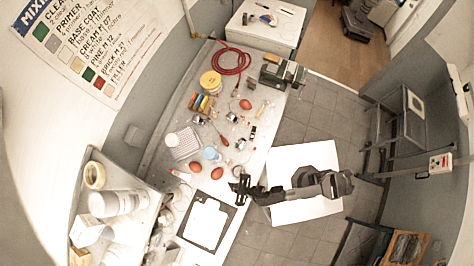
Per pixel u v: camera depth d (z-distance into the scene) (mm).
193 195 894
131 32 498
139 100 722
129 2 411
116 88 548
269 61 1003
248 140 970
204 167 936
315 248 1525
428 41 726
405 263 643
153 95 814
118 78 539
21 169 195
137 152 833
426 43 760
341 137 1863
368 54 2223
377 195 1638
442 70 801
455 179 580
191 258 789
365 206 1615
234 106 1028
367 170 1736
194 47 1004
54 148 333
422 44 804
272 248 1557
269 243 1575
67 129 378
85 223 345
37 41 170
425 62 919
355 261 1262
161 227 768
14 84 141
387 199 1505
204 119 990
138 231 420
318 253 1503
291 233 1596
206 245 802
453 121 736
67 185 402
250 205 1700
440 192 729
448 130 801
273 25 1083
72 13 237
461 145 587
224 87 1065
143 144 869
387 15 2057
